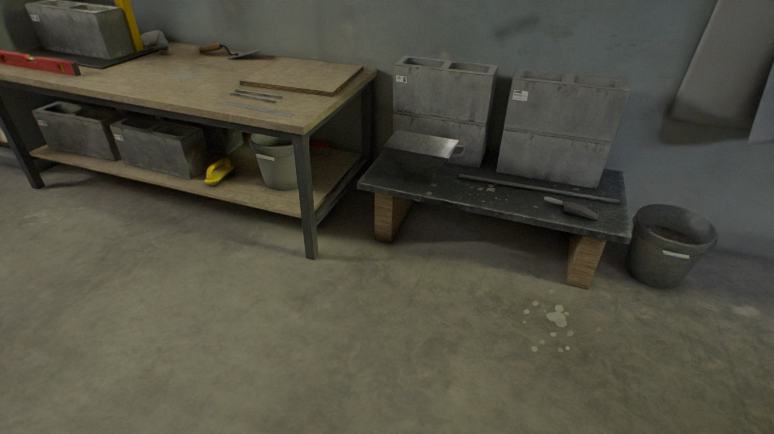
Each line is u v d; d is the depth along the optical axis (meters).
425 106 1.841
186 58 2.114
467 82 1.733
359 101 2.169
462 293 1.727
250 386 1.387
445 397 1.365
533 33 1.756
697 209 1.901
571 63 1.767
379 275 1.803
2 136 2.443
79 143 2.159
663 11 1.585
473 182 1.818
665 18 1.593
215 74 1.935
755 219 1.847
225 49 2.251
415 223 2.098
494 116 1.982
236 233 2.017
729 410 1.352
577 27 1.696
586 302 1.699
